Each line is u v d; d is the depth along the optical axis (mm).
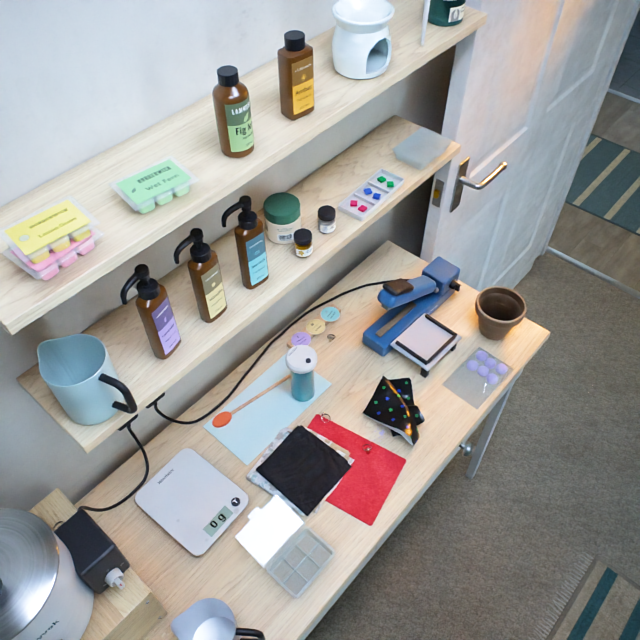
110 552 933
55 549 856
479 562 1907
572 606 1820
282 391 1388
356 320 1521
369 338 1433
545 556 1916
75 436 895
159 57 859
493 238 2030
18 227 701
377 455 1283
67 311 974
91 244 732
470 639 1769
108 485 1251
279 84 886
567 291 2620
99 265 726
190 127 903
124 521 1203
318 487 1227
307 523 1196
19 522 877
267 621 1085
